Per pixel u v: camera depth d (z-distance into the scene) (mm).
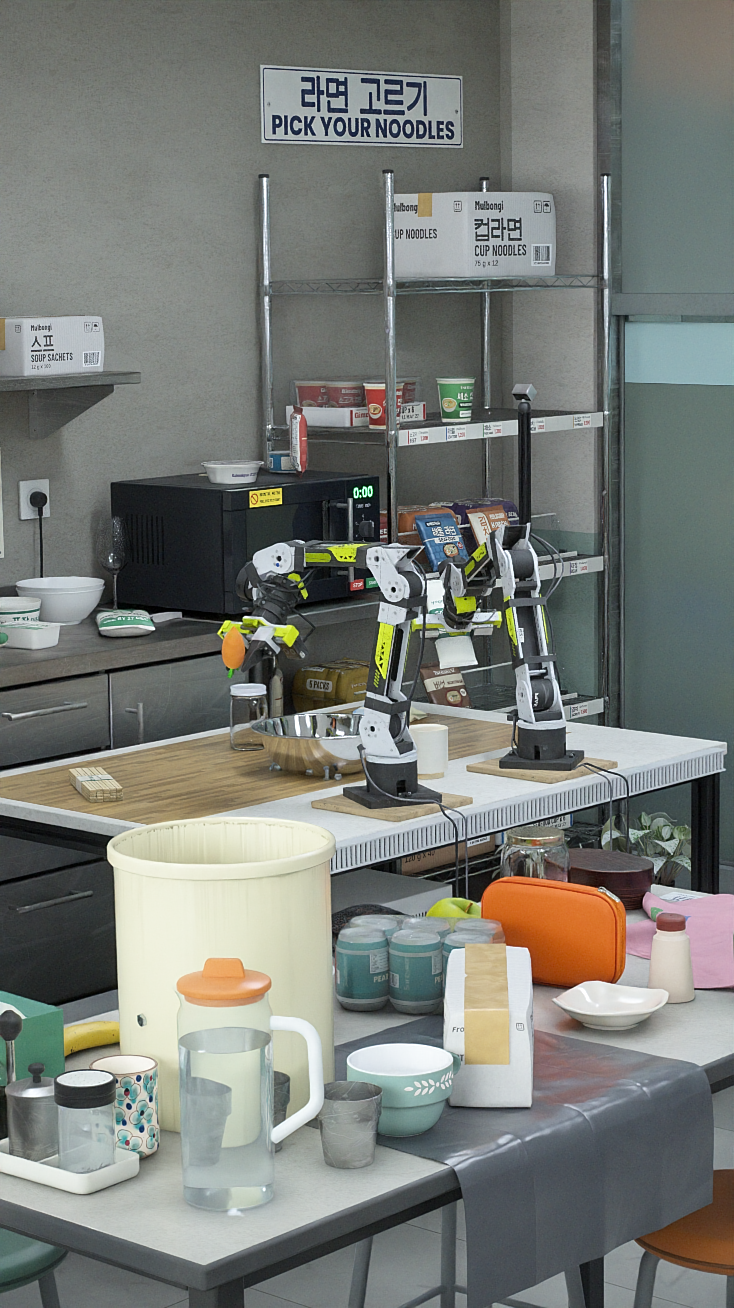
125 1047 3131
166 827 3246
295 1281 4682
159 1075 3083
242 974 2828
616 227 7378
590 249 7394
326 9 6991
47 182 6344
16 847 5687
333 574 6483
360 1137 2944
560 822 7374
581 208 7397
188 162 6675
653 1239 3574
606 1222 3132
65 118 6368
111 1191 2893
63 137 6368
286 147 6926
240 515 6231
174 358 6697
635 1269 4716
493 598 7706
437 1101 3034
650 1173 3199
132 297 6575
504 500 7398
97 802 5129
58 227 6381
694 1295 4596
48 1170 2902
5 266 6272
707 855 5655
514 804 5093
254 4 6797
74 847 5038
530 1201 3030
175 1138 3062
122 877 3093
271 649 5036
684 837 7037
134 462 6627
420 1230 4916
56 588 6141
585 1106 3145
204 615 6337
